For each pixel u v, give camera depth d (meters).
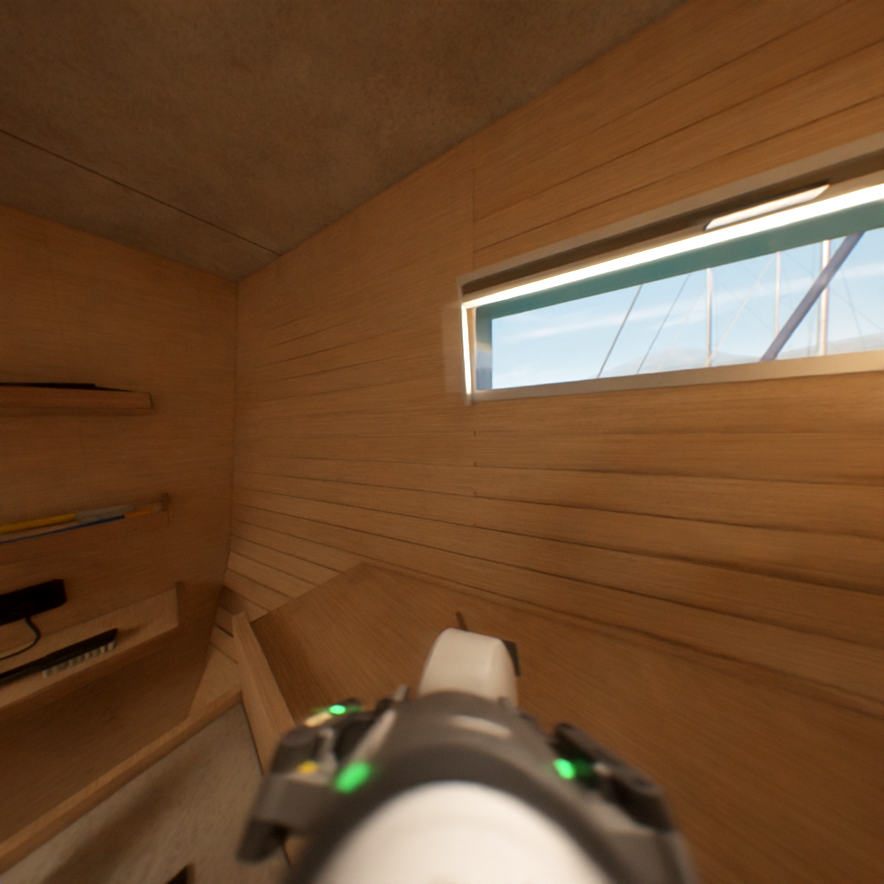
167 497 0.619
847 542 0.235
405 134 0.407
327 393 0.588
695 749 0.211
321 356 0.594
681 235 0.259
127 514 0.511
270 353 0.700
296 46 0.309
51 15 0.279
